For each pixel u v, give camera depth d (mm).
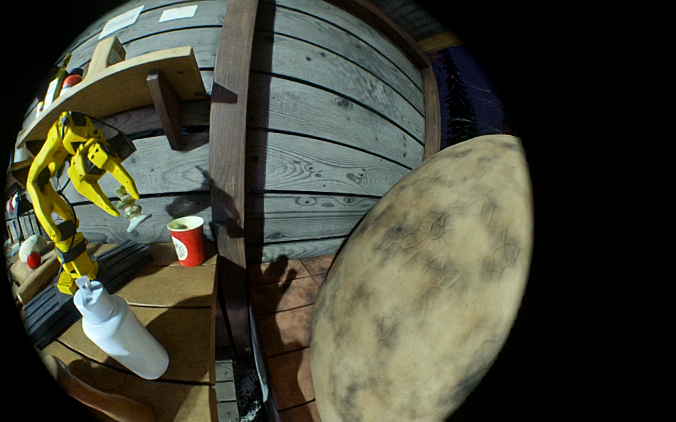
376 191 569
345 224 587
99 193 115
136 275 258
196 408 74
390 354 87
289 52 291
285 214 498
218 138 288
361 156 486
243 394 481
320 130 417
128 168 315
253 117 361
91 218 315
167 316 188
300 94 358
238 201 353
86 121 84
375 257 186
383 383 71
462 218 75
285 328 291
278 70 315
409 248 132
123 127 264
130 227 139
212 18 180
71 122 56
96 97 123
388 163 533
